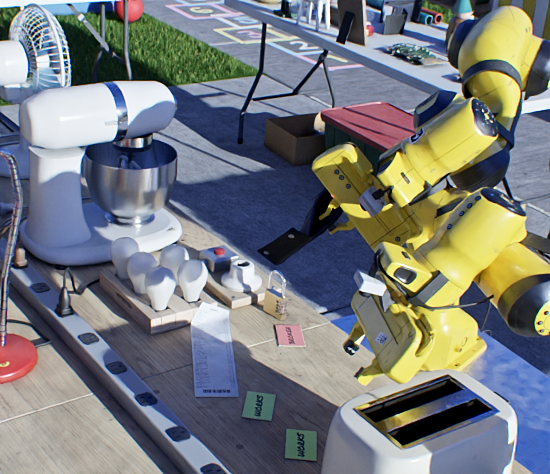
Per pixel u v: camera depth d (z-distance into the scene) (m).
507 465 1.441
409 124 4.814
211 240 2.273
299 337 1.923
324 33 4.519
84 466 1.542
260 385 1.772
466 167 1.657
